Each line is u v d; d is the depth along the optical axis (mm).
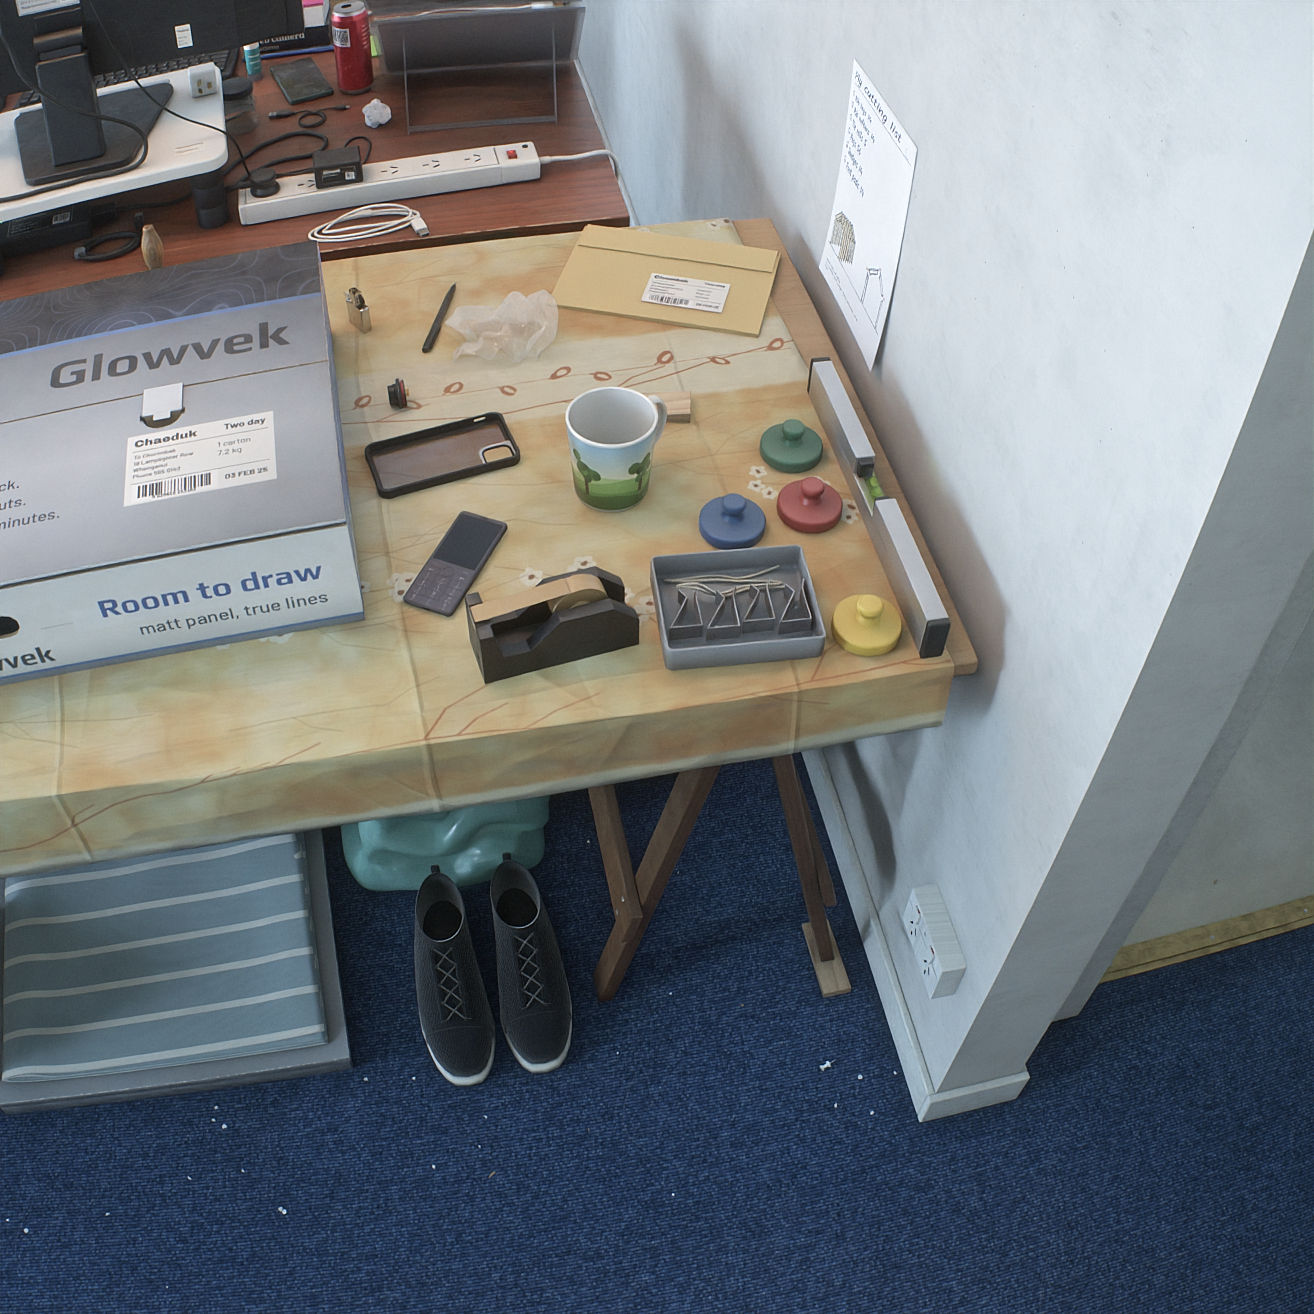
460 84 2001
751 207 2001
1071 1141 1708
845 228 1576
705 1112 1734
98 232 1723
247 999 1748
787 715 1273
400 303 1623
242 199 1709
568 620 1219
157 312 1387
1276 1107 1732
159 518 1180
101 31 1553
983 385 1264
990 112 1139
